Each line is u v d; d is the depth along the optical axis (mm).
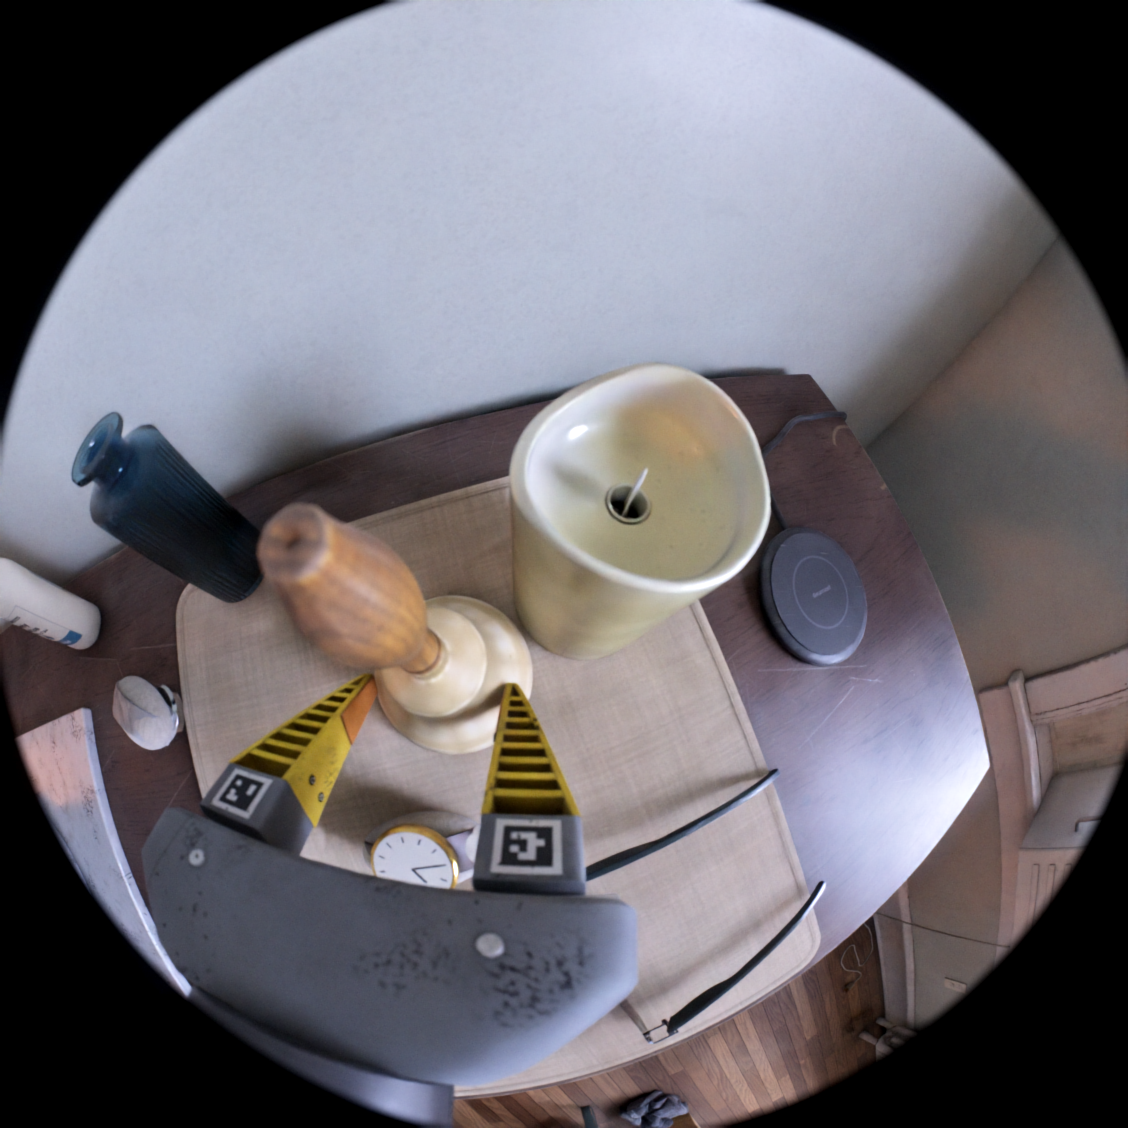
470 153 113
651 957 143
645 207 167
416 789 168
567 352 263
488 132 105
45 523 115
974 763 209
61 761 92
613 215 168
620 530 126
